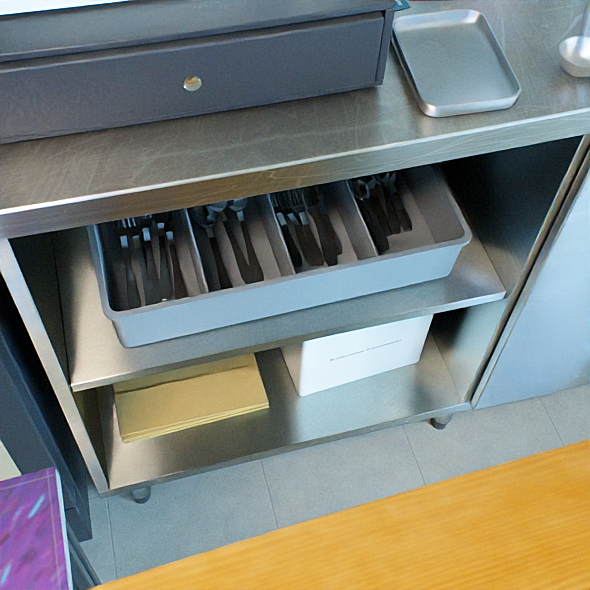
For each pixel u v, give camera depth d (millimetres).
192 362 1095
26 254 900
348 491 1528
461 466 1566
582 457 522
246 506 1504
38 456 1102
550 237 1046
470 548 485
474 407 1421
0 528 700
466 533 490
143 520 1483
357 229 1164
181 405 1399
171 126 808
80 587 878
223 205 1227
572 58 880
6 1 716
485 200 1185
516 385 1386
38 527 701
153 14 741
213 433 1393
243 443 1384
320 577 472
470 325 1332
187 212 1237
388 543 485
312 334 1122
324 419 1416
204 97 786
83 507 1351
